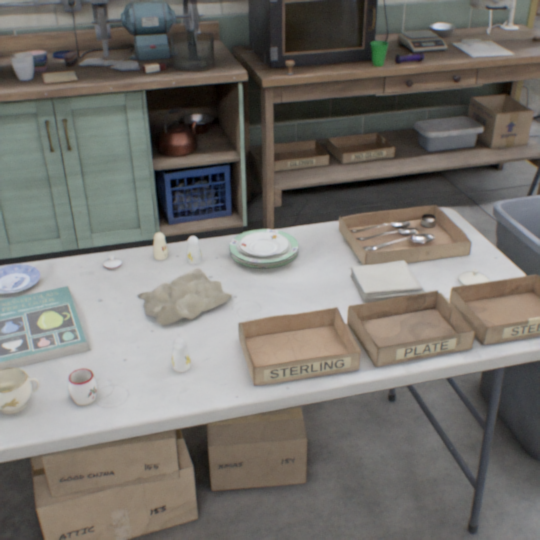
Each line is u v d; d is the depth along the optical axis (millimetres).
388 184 4253
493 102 4090
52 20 3416
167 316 1747
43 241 3336
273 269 1992
